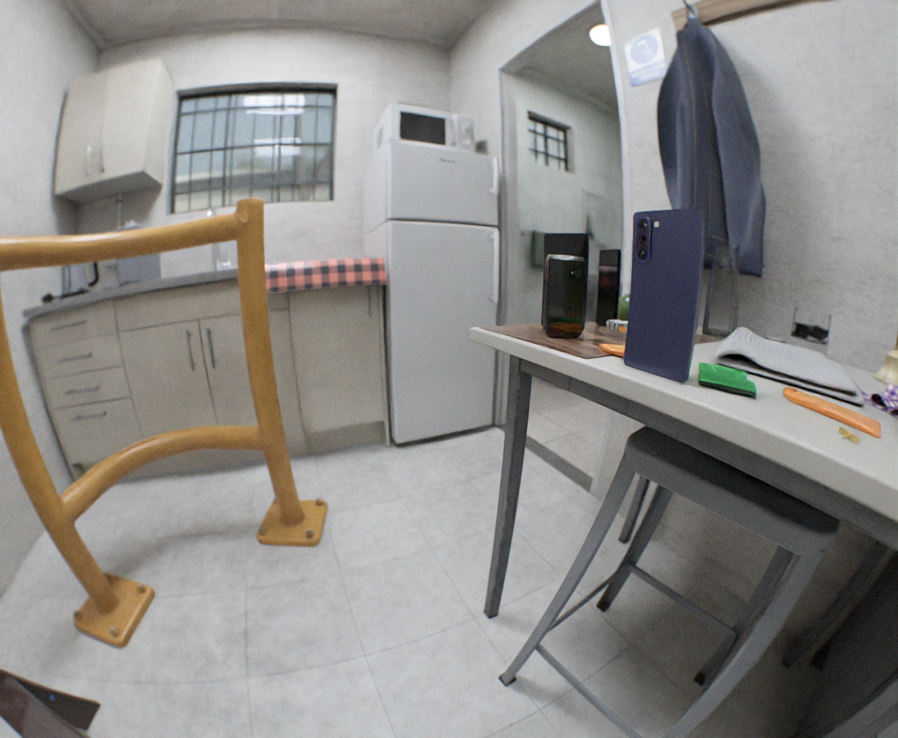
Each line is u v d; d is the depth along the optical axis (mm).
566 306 447
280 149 1545
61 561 620
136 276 1043
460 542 1027
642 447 331
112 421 1048
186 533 944
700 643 531
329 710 476
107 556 730
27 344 767
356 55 1431
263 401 889
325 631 682
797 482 166
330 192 1748
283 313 1280
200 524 1004
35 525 660
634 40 625
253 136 1436
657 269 270
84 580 469
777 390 239
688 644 541
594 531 385
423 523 1120
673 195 693
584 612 719
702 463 286
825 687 184
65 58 485
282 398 1373
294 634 659
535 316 2504
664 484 297
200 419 1236
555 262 428
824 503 140
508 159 1450
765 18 250
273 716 435
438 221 1400
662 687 456
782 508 192
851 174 271
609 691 487
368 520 1129
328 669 577
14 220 583
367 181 1575
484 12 1204
